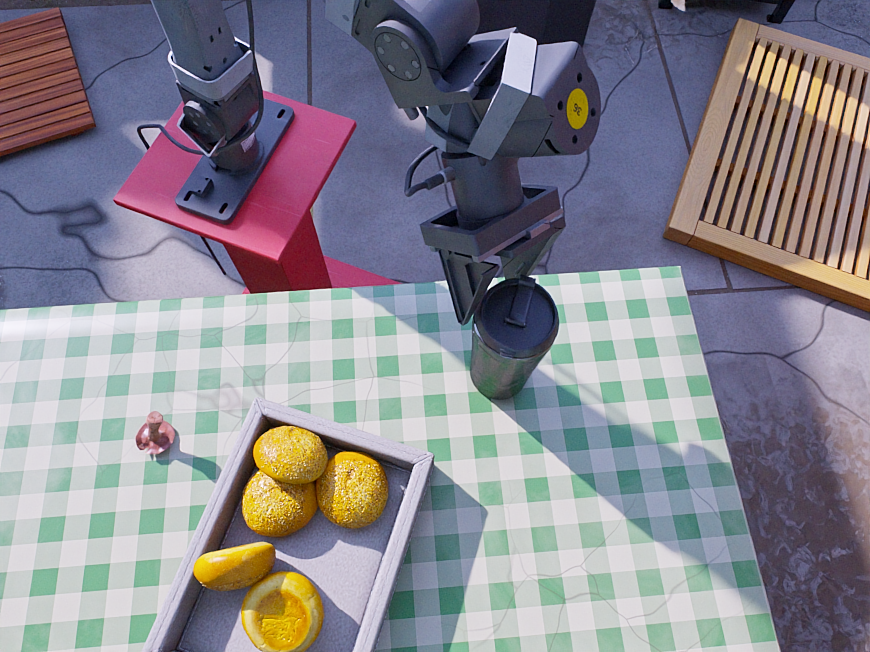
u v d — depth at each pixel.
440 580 0.637
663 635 0.622
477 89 0.425
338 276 1.592
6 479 0.667
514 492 0.672
